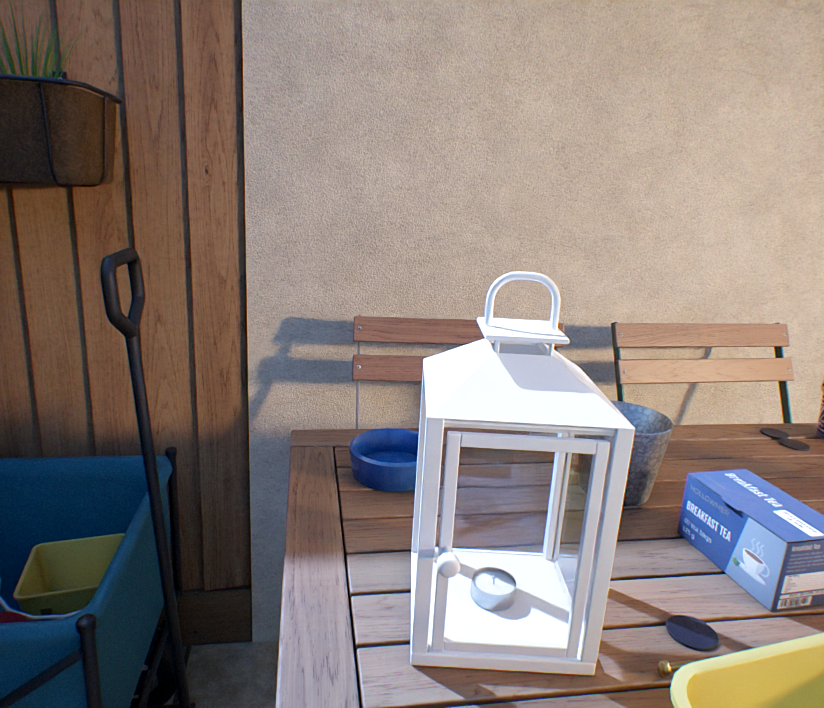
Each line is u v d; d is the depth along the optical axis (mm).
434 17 1151
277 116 1154
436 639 447
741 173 1334
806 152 1345
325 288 1256
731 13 1238
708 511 610
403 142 1203
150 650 1200
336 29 1130
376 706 418
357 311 1280
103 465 1176
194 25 1094
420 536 425
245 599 1422
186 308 1232
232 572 1407
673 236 1348
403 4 1137
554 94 1225
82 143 928
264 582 1418
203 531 1359
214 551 1380
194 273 1207
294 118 1160
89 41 1077
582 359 1394
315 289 1253
